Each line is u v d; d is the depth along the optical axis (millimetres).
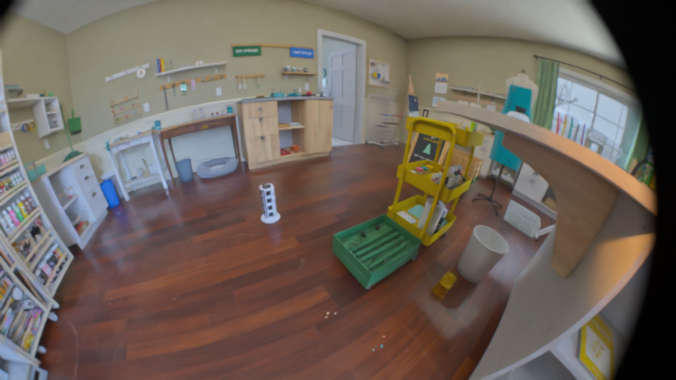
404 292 811
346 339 647
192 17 1361
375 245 908
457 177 758
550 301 193
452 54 2093
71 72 838
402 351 563
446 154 1631
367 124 3364
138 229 1291
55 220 753
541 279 312
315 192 1760
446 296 741
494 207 1354
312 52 2272
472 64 1858
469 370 399
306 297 839
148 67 1453
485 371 277
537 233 953
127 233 1237
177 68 1664
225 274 956
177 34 1409
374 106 3312
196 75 1833
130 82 1431
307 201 1619
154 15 1101
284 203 1600
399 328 655
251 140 2146
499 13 687
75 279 722
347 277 931
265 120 2096
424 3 1272
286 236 1232
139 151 1925
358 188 1819
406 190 1777
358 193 1727
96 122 1395
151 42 1299
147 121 1797
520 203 1496
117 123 1583
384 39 2576
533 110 1188
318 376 523
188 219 1420
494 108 1837
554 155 186
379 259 823
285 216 1432
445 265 917
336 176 2088
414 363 507
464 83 2177
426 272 897
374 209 1483
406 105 3558
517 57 1070
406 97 3193
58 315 447
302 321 732
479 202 1541
